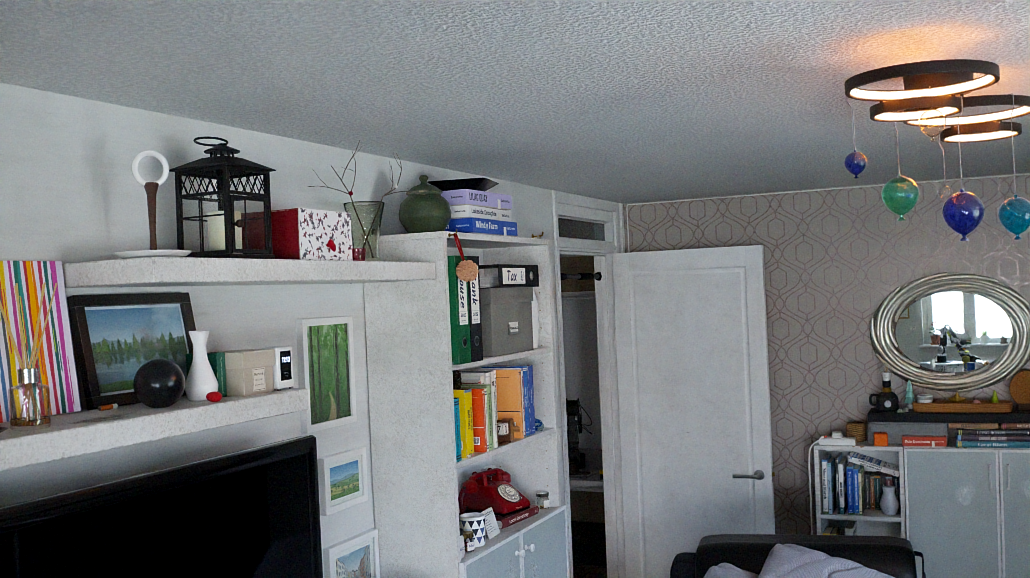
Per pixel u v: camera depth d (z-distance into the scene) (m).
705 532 4.887
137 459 2.150
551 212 4.374
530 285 3.372
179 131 2.311
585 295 5.693
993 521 4.255
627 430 5.048
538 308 3.560
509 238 3.287
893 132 3.054
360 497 2.892
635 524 5.035
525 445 3.632
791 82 2.227
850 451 4.777
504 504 3.327
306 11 1.522
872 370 4.750
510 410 3.360
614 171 3.793
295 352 2.680
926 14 1.680
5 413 1.793
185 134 2.329
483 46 1.792
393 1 1.493
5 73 1.802
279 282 2.348
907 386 4.601
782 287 4.924
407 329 2.929
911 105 1.962
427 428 2.905
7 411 1.797
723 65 2.028
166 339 2.210
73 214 2.020
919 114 2.117
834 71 2.124
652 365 4.991
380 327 2.968
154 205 2.038
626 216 5.257
